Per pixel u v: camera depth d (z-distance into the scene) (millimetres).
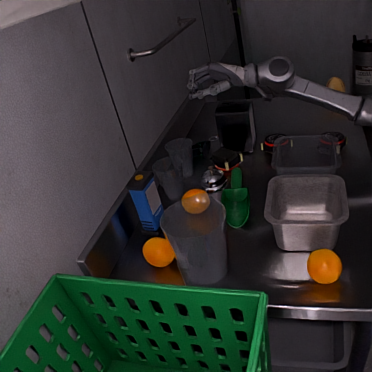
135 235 905
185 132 1305
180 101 1354
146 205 835
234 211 905
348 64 2772
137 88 1013
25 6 580
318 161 1026
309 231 708
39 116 635
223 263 773
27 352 588
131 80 978
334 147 1017
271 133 1217
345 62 2769
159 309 1146
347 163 991
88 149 787
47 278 651
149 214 851
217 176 985
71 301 594
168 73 1239
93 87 802
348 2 2480
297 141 1141
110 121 875
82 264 717
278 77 891
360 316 621
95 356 654
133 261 828
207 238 847
